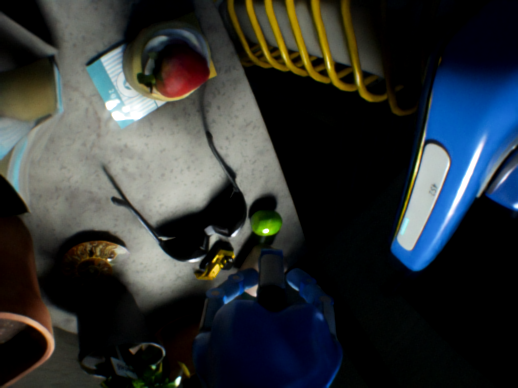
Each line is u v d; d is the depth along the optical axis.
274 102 0.915
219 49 0.242
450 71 0.107
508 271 0.942
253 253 0.462
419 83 0.326
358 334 0.635
